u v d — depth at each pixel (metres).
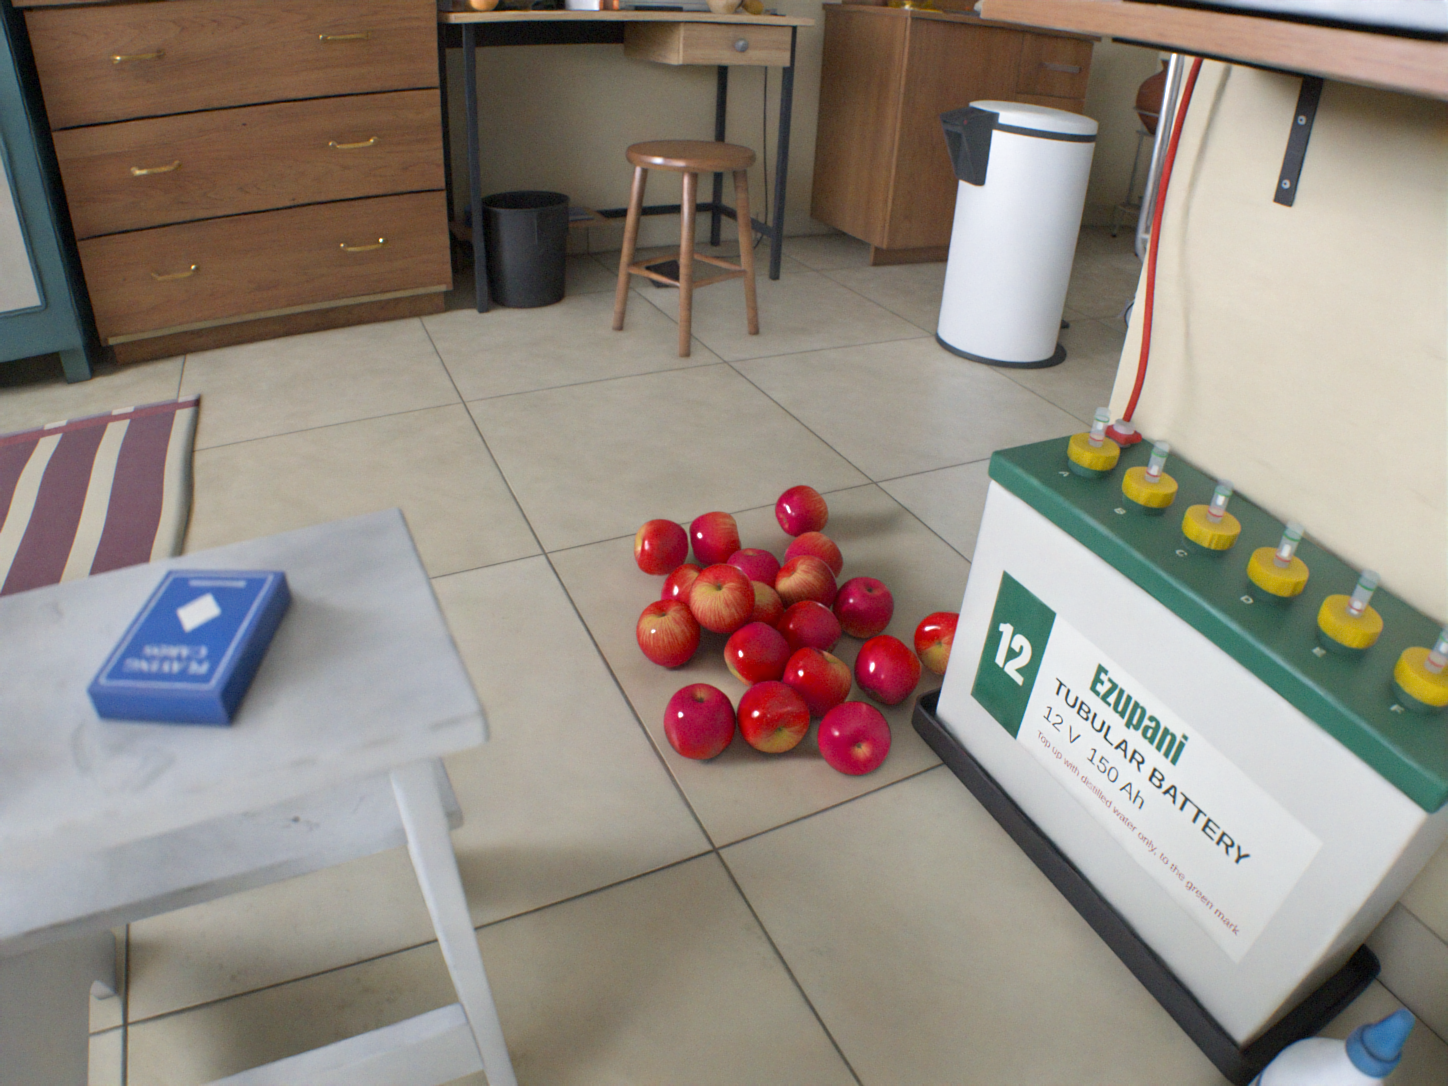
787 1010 0.764
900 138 2.551
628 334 2.181
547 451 1.648
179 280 1.887
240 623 0.387
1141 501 0.771
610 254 2.797
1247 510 0.798
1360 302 0.693
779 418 1.810
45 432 1.642
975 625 0.954
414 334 2.145
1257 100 0.732
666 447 1.681
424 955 0.787
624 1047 0.725
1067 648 0.828
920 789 1.000
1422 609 0.692
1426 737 0.536
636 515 1.473
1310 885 0.608
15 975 0.529
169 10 1.596
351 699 0.378
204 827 0.598
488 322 2.227
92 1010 0.690
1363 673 0.595
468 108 1.999
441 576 1.304
